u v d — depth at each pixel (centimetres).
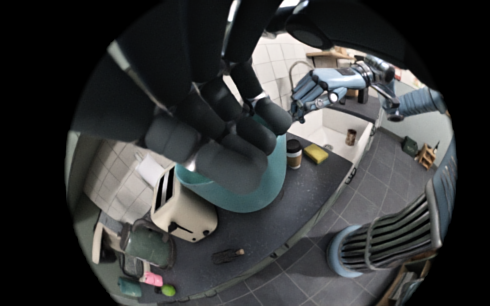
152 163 37.1
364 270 30.1
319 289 58.3
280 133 7.0
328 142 79.6
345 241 58.4
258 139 6.3
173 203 23.2
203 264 27.6
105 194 25.9
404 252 10.0
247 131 6.4
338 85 14.4
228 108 5.9
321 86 15.3
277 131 6.7
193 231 29.1
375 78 11.2
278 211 34.9
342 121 74.6
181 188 26.9
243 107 7.1
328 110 79.5
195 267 26.9
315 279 66.9
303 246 92.9
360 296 33.3
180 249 32.4
